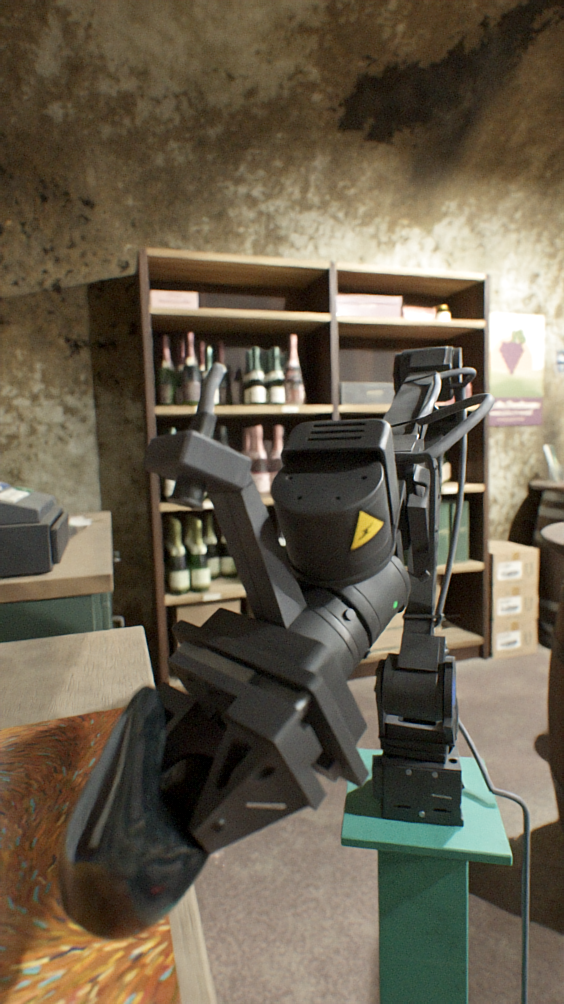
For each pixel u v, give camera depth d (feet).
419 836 1.924
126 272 8.208
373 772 2.019
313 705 0.750
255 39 6.309
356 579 0.890
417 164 8.302
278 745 0.673
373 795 2.032
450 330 9.065
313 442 0.936
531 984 3.804
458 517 2.064
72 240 7.907
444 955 2.034
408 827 1.970
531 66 7.150
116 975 0.827
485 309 8.850
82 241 7.948
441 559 9.185
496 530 10.622
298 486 0.886
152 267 7.726
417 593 2.126
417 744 2.025
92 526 5.803
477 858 1.845
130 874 0.643
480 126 7.897
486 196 9.109
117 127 7.063
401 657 1.974
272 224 8.589
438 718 1.905
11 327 7.806
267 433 9.027
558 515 9.379
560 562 9.297
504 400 10.394
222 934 4.269
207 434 0.834
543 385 10.687
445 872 2.001
